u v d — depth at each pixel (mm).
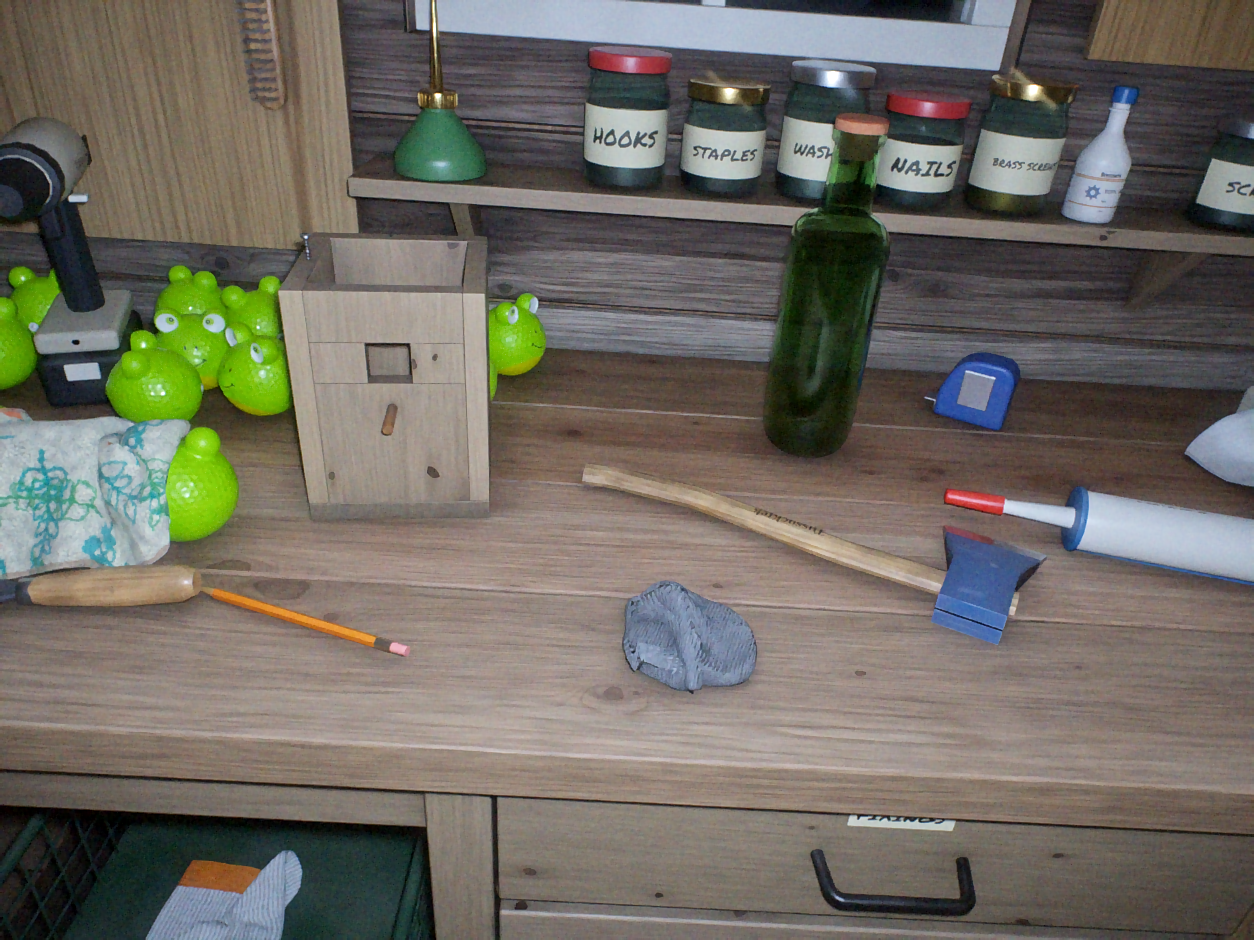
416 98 896
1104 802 530
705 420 892
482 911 641
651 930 647
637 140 822
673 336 1023
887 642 618
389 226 962
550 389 930
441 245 725
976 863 603
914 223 847
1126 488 826
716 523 732
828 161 828
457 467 691
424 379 650
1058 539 744
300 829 1160
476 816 588
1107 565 716
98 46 856
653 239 966
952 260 974
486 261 688
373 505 699
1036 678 595
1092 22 847
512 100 896
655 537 709
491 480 771
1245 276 979
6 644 562
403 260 727
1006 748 540
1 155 688
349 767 522
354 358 635
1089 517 704
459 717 534
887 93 888
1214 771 535
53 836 1363
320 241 701
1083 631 641
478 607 622
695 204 840
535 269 985
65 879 1005
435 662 573
